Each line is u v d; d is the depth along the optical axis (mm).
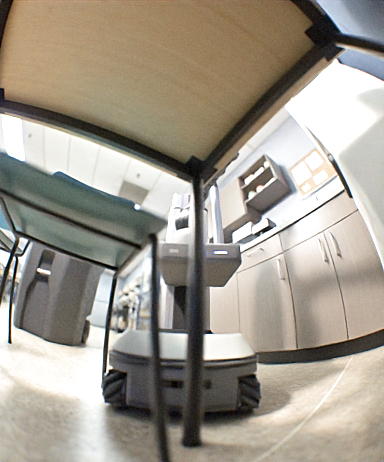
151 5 149
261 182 1977
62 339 890
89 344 1285
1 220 648
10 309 473
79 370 500
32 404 135
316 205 875
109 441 130
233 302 1264
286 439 119
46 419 115
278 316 890
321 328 627
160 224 345
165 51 253
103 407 261
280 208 1835
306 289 799
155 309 243
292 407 239
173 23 193
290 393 333
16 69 181
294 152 1808
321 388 283
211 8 157
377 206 199
